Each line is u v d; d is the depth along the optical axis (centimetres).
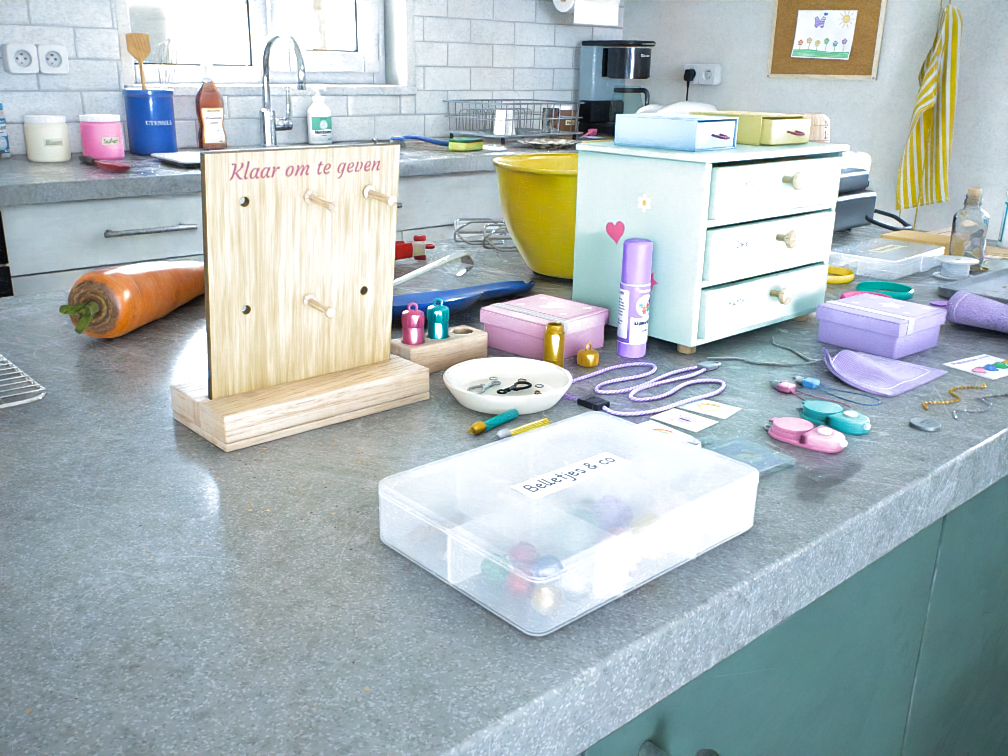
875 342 80.7
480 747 34.3
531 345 78.0
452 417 65.0
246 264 59.0
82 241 196.1
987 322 86.9
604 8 325.1
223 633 40.0
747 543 48.4
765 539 48.8
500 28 327.5
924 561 68.5
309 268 62.2
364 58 306.1
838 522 50.8
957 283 105.8
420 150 276.8
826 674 61.6
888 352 80.0
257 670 37.6
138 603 42.1
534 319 77.4
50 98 237.7
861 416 63.9
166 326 86.1
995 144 275.8
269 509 51.2
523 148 283.9
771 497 53.7
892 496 54.3
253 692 36.3
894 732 73.4
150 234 205.3
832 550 50.4
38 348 78.9
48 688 36.3
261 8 281.0
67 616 41.0
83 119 226.5
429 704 35.8
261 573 44.7
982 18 271.8
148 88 251.8
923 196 288.3
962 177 284.5
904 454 60.1
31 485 53.5
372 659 38.4
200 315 90.1
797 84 318.3
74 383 70.5
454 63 318.1
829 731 64.4
